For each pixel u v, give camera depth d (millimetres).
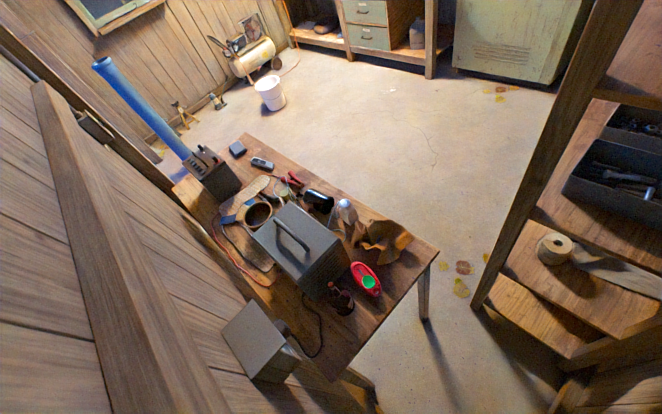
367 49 2925
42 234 319
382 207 1923
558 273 943
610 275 898
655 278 857
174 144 2558
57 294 263
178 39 3077
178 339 275
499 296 1272
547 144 555
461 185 1860
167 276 539
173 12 2938
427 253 855
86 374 219
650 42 467
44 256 291
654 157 653
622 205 636
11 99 627
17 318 209
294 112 2924
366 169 2173
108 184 523
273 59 3503
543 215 708
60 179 454
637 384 797
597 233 650
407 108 2477
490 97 2281
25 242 284
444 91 2481
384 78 2855
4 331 193
